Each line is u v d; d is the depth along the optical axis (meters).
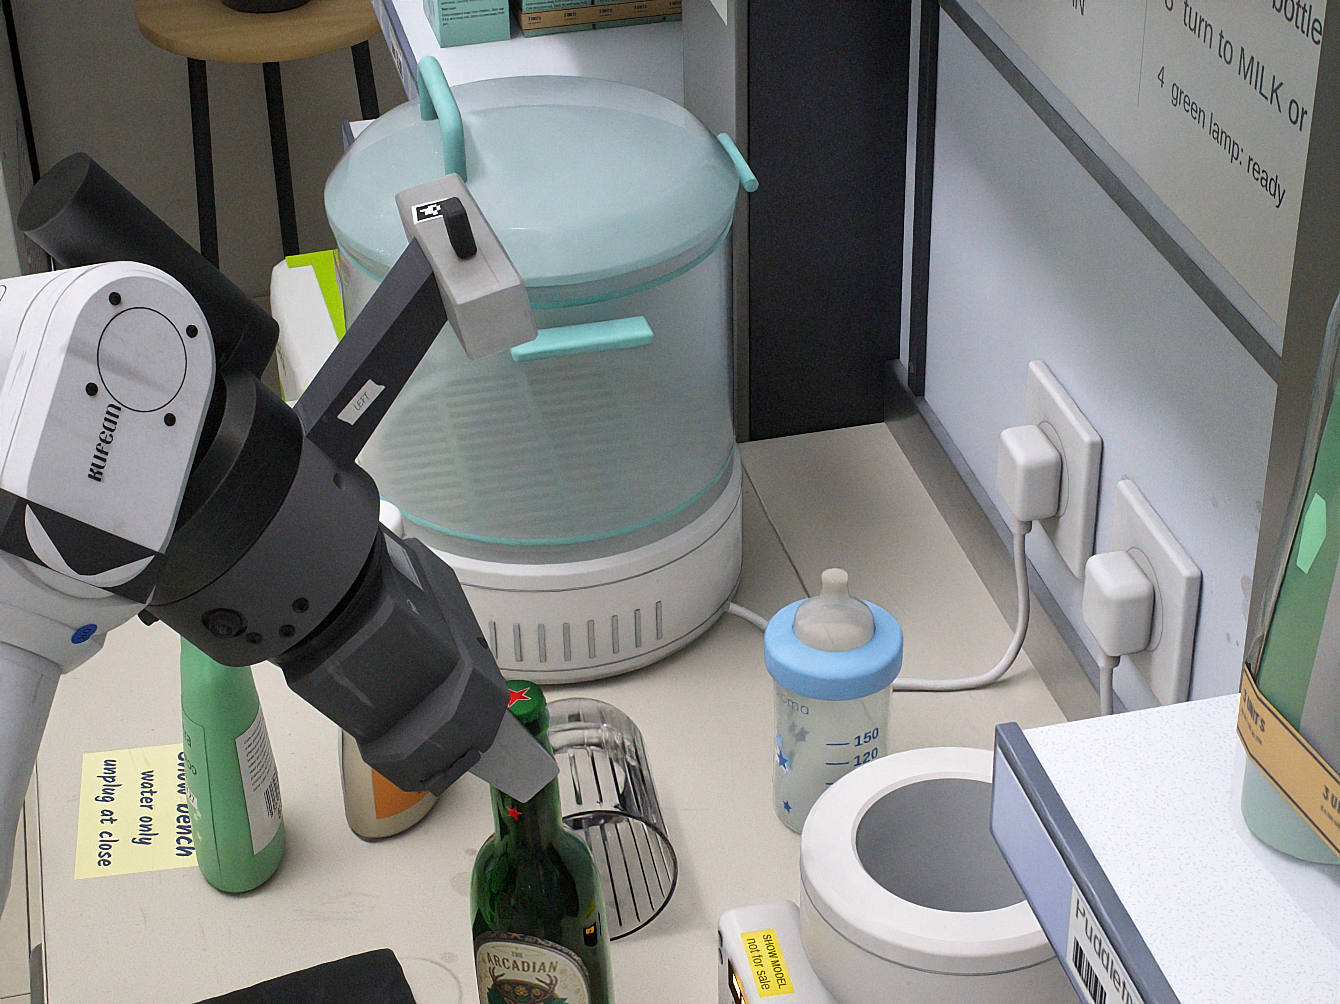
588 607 1.328
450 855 1.247
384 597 0.898
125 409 0.805
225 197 3.408
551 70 1.688
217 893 1.227
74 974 1.182
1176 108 1.080
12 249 2.678
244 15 2.974
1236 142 1.026
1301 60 0.959
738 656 1.381
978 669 1.366
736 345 1.536
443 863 1.242
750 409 1.562
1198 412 1.121
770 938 1.078
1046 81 1.247
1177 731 0.628
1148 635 1.184
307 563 0.874
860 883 1.033
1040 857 0.606
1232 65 1.019
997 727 0.627
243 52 2.894
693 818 1.267
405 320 0.870
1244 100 1.013
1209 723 0.630
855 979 1.033
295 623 0.881
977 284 1.397
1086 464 1.244
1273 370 1.036
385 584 0.904
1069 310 1.262
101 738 1.332
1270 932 0.566
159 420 0.815
